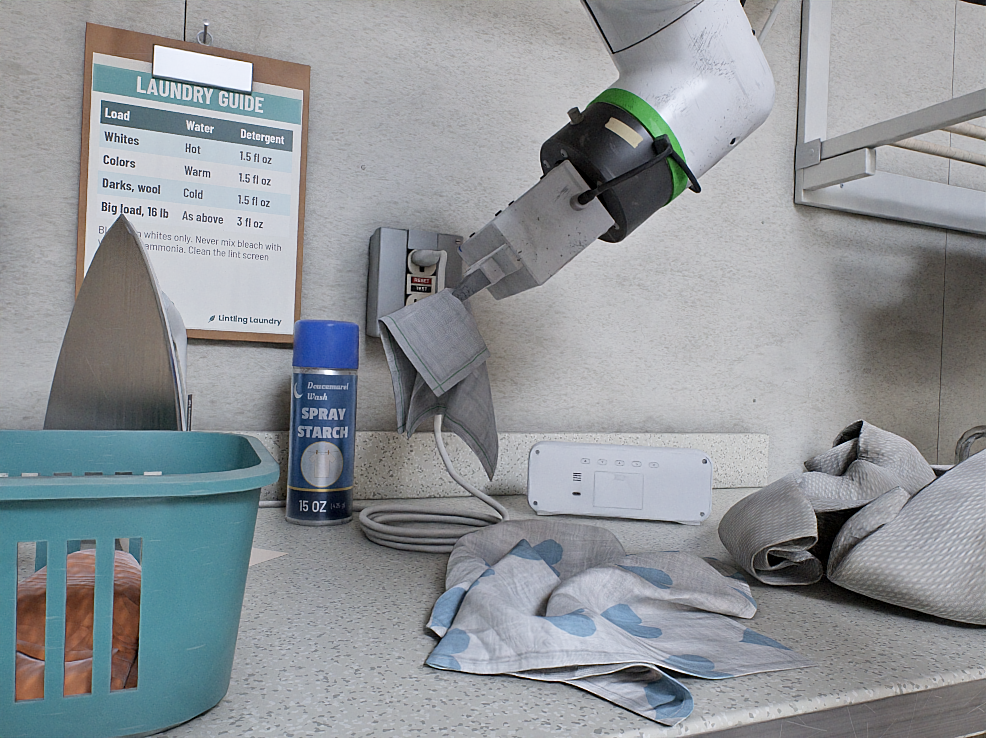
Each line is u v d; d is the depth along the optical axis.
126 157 0.780
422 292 0.867
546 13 0.986
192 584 0.303
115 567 0.390
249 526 0.328
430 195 0.927
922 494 0.550
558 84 0.995
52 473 0.437
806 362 1.177
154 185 0.791
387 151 0.905
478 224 0.953
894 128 1.003
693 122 0.571
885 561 0.508
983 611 0.477
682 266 1.080
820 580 0.597
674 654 0.420
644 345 1.056
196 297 0.809
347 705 0.344
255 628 0.439
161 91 0.792
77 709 0.290
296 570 0.564
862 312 1.223
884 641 0.460
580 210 0.534
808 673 0.405
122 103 0.777
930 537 0.512
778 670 0.407
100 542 0.286
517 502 0.894
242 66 0.818
